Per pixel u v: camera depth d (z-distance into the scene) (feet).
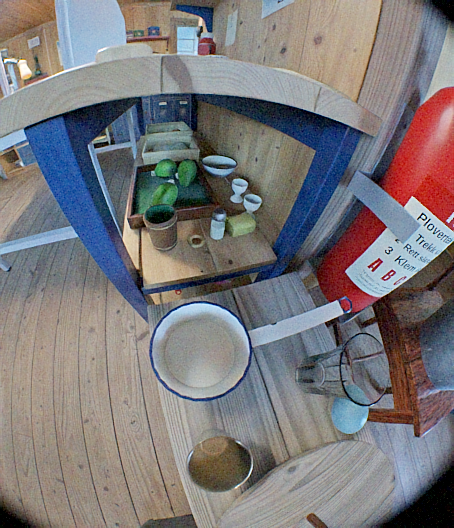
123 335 2.078
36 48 2.894
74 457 0.843
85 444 1.012
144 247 1.301
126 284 1.022
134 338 2.070
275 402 0.606
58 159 0.396
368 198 0.583
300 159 1.075
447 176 0.230
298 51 0.682
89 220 0.606
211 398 0.477
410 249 0.441
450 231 0.278
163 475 0.918
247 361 0.576
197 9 1.247
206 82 0.319
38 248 2.943
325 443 0.391
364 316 2.256
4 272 2.417
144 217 1.087
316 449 0.375
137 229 1.427
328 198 0.874
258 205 1.416
